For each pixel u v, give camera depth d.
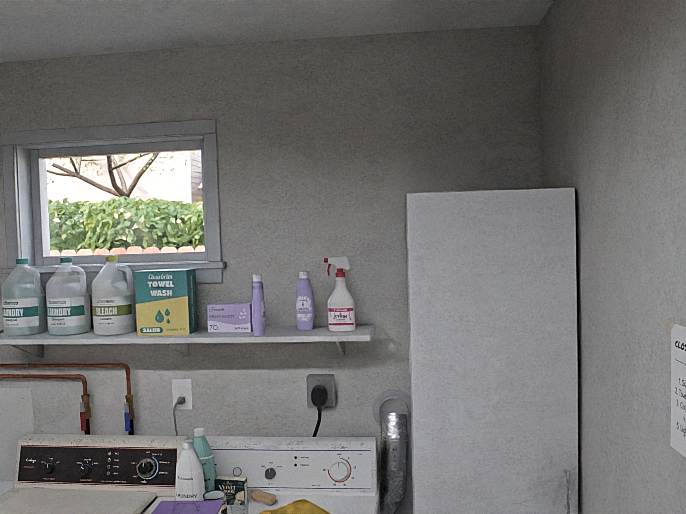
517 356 1.741
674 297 1.121
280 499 2.036
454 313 1.754
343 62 2.219
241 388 2.311
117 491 2.084
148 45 2.234
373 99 2.214
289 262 2.271
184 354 2.279
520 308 1.735
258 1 1.856
